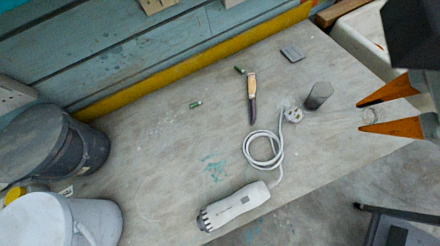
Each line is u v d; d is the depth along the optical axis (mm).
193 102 606
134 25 450
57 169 439
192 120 575
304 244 1037
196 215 449
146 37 490
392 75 515
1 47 376
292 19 644
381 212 847
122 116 642
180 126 575
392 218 847
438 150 1108
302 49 613
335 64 561
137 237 454
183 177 499
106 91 593
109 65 516
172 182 499
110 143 600
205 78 643
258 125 522
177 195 481
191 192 477
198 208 456
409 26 106
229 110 564
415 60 106
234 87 600
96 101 605
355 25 666
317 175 435
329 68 559
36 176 404
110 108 646
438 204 997
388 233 827
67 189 555
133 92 625
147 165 537
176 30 510
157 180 510
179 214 459
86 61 478
